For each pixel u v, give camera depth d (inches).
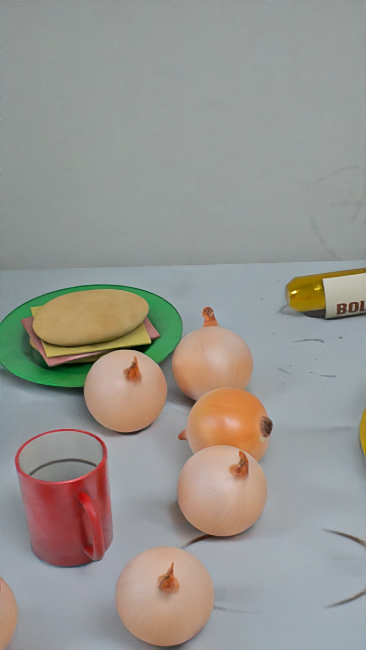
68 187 73.73
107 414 62.12
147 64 70.40
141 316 67.62
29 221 74.76
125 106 71.49
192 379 63.14
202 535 57.86
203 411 59.37
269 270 73.32
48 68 70.77
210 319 64.43
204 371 62.88
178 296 71.92
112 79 70.86
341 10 68.63
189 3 68.86
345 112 71.03
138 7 69.08
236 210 73.84
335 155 72.13
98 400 62.09
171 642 52.28
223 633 53.54
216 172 72.91
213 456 56.75
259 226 74.20
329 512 58.49
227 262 75.27
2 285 73.75
